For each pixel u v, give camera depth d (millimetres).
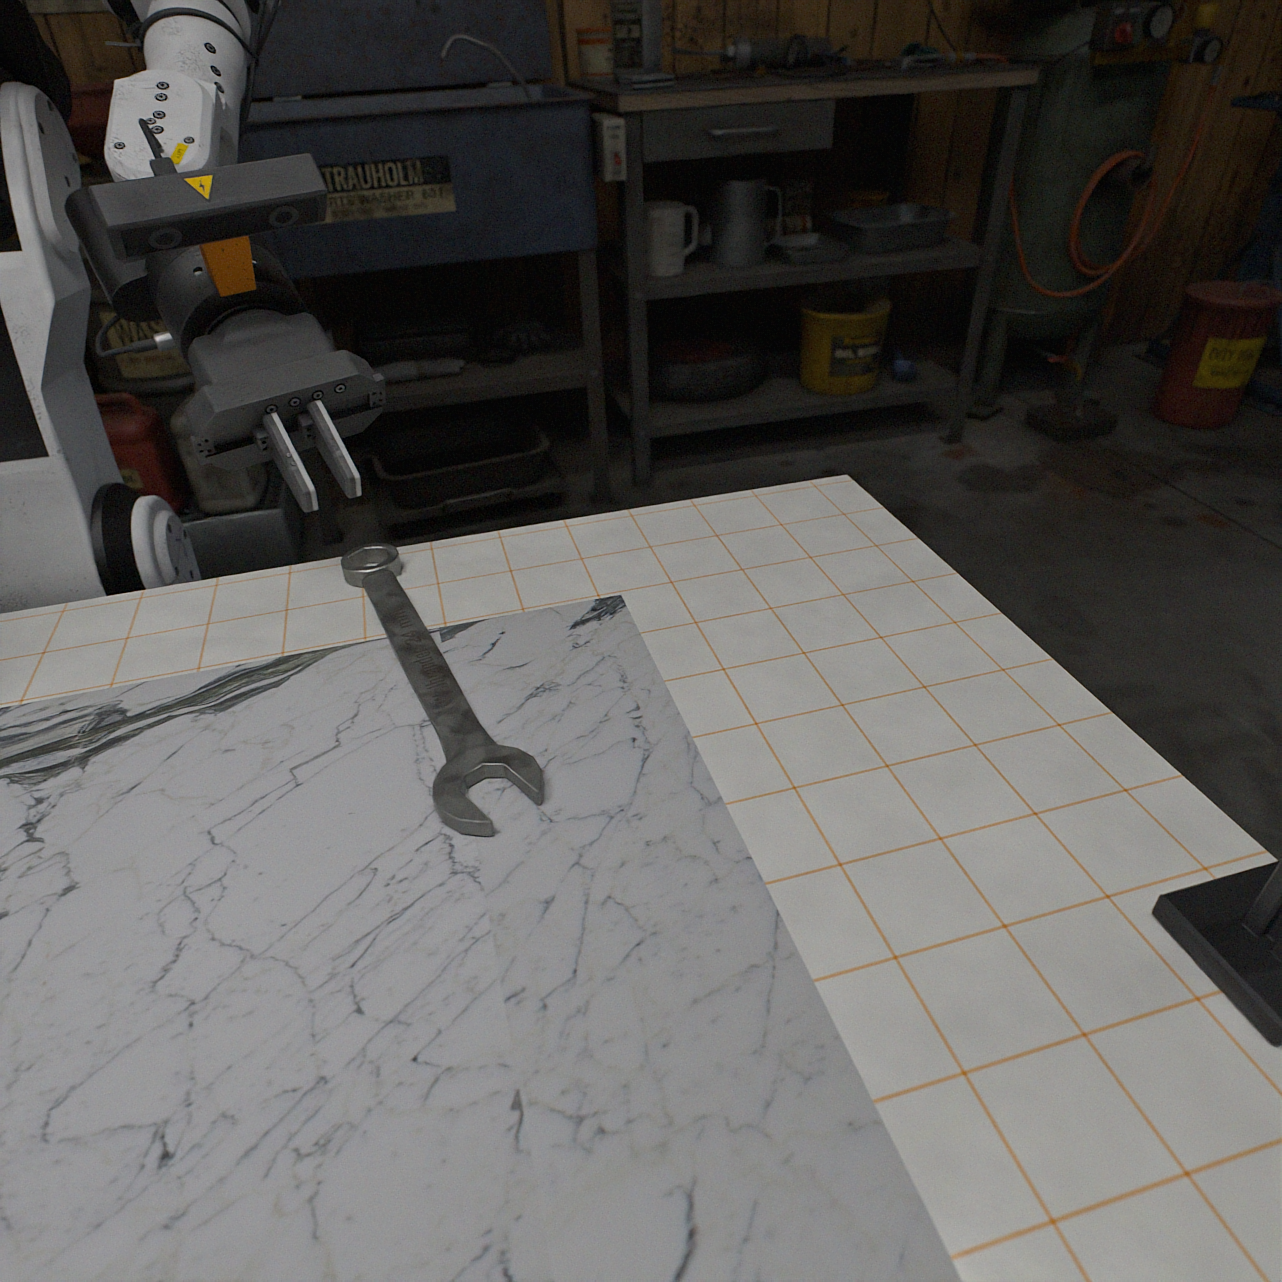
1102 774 405
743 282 2051
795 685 467
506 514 2207
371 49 1999
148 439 1829
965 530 2049
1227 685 1559
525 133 1714
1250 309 2260
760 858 374
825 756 423
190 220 482
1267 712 1497
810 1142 278
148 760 438
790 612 523
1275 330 2692
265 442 543
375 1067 304
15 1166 281
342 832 393
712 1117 285
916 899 353
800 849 377
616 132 1730
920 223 2149
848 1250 253
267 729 453
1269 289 2270
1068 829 379
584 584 558
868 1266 249
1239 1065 293
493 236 1809
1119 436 2446
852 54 2342
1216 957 314
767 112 1836
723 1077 296
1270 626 1696
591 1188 269
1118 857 366
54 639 533
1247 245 2554
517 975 331
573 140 1742
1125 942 333
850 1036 308
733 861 371
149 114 571
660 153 1833
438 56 2036
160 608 557
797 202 2376
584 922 349
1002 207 2092
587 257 1888
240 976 335
